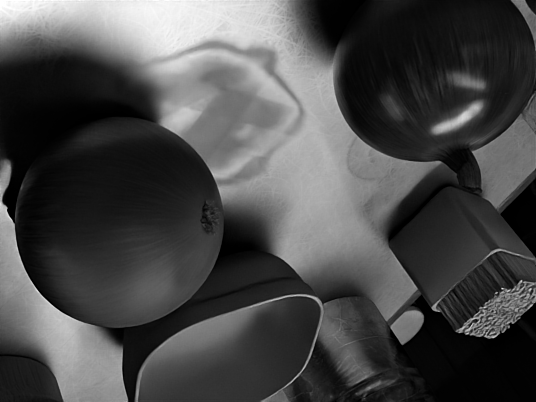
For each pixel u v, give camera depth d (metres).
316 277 0.546
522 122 0.523
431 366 2.465
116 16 0.346
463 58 0.350
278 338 0.528
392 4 0.362
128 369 0.465
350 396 0.537
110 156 0.334
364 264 0.560
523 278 0.506
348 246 0.537
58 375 0.499
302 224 0.499
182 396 0.516
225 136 0.419
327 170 0.474
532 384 2.267
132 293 0.337
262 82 0.405
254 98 0.410
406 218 0.543
